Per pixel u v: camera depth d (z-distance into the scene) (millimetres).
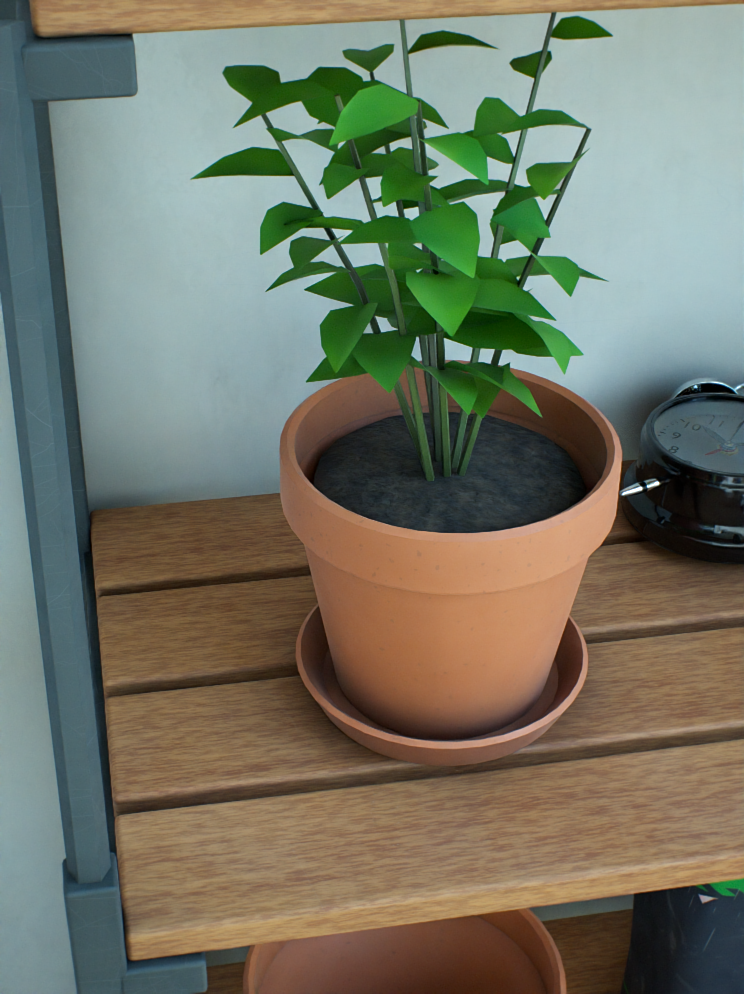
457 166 820
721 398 872
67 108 768
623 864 666
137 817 685
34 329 529
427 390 697
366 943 965
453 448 695
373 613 672
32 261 521
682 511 823
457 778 706
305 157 803
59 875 1034
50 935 1061
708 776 708
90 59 503
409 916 655
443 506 676
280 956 930
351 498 682
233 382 864
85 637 582
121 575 823
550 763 715
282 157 618
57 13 498
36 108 733
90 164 785
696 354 906
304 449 714
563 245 855
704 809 692
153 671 762
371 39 777
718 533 818
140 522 861
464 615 661
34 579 570
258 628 789
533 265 678
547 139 820
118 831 679
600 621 796
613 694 752
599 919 1113
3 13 708
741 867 675
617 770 711
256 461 893
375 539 639
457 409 754
